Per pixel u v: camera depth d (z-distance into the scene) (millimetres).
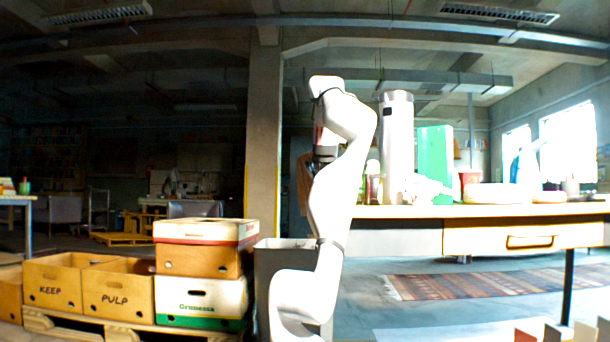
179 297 1731
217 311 1723
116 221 8137
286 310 651
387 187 1189
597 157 5410
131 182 10150
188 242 1755
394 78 6304
